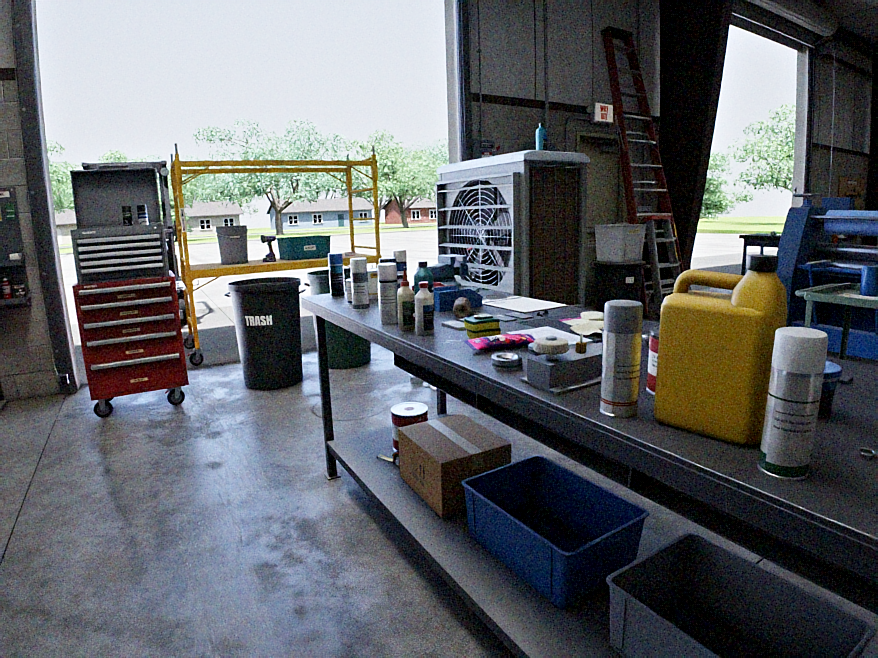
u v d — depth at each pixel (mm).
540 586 1412
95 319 3237
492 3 5376
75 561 1877
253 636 1535
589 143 6341
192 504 2313
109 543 2003
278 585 1774
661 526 2026
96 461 2743
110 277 3268
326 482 2505
